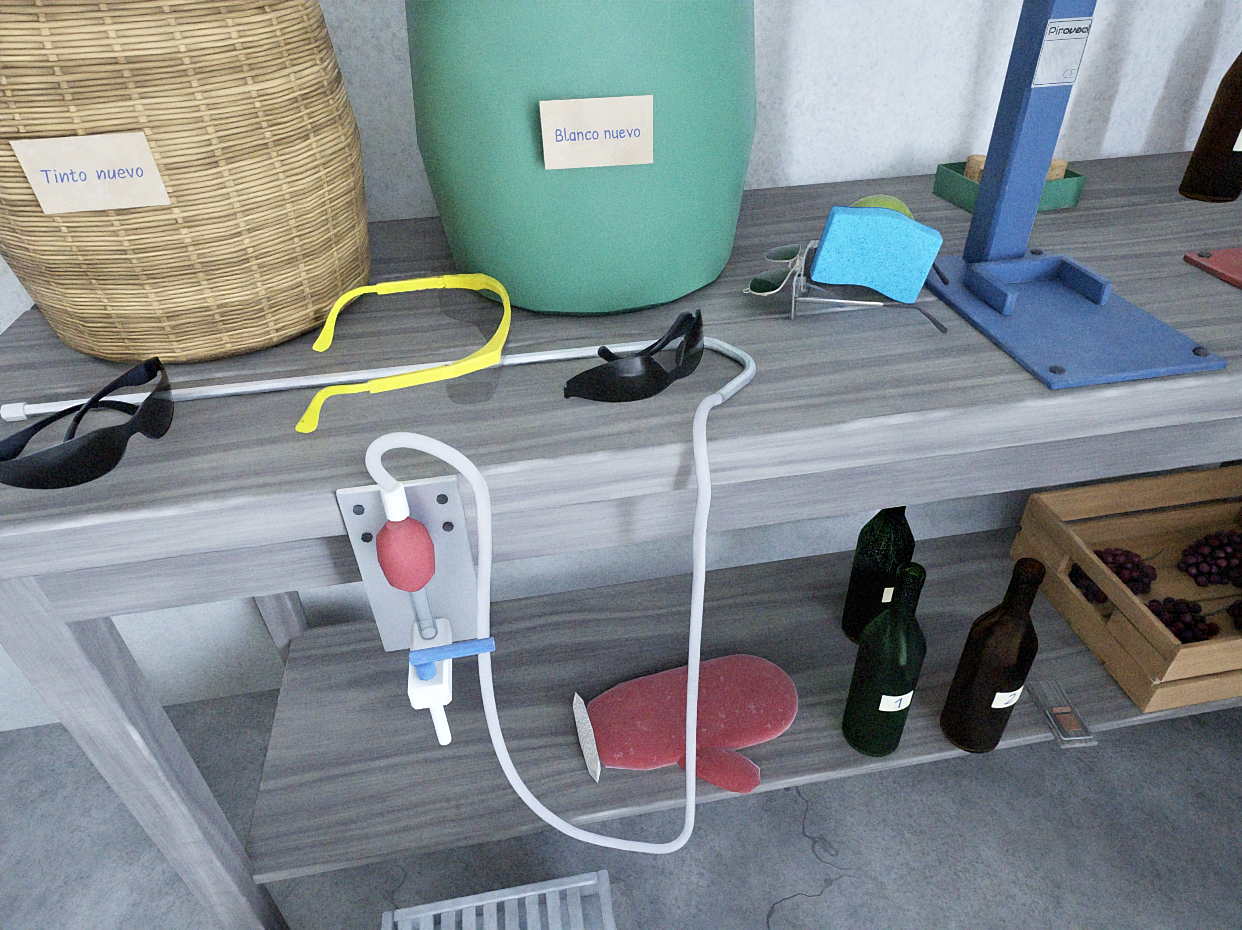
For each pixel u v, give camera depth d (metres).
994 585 1.256
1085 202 0.939
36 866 1.179
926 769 1.262
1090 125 1.070
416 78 0.667
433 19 0.605
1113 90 1.047
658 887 1.126
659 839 1.182
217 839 0.837
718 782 0.976
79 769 1.309
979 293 0.715
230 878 0.862
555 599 1.260
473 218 0.684
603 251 0.667
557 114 0.589
